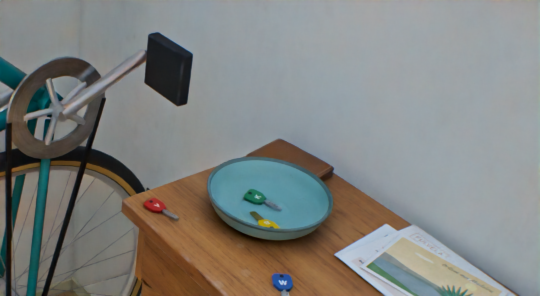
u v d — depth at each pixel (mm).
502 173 898
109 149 1685
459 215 966
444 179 969
